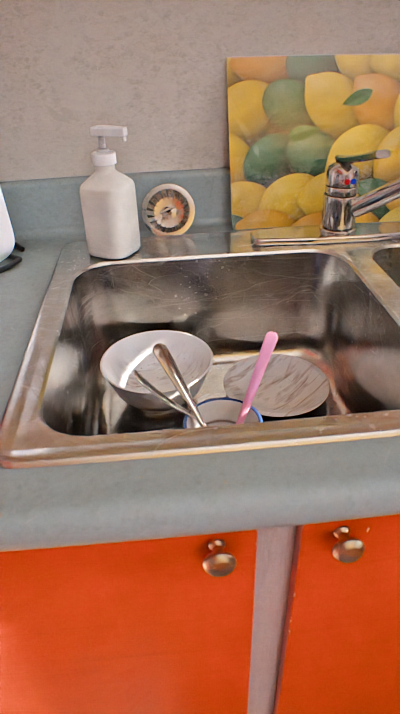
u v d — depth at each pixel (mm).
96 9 683
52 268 717
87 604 483
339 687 634
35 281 684
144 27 701
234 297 766
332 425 424
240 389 732
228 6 696
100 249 722
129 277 736
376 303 617
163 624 513
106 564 451
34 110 746
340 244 752
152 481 383
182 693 602
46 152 780
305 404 695
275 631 577
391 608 538
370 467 387
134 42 710
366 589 512
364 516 383
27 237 823
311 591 504
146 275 737
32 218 815
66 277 684
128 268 729
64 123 760
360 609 532
